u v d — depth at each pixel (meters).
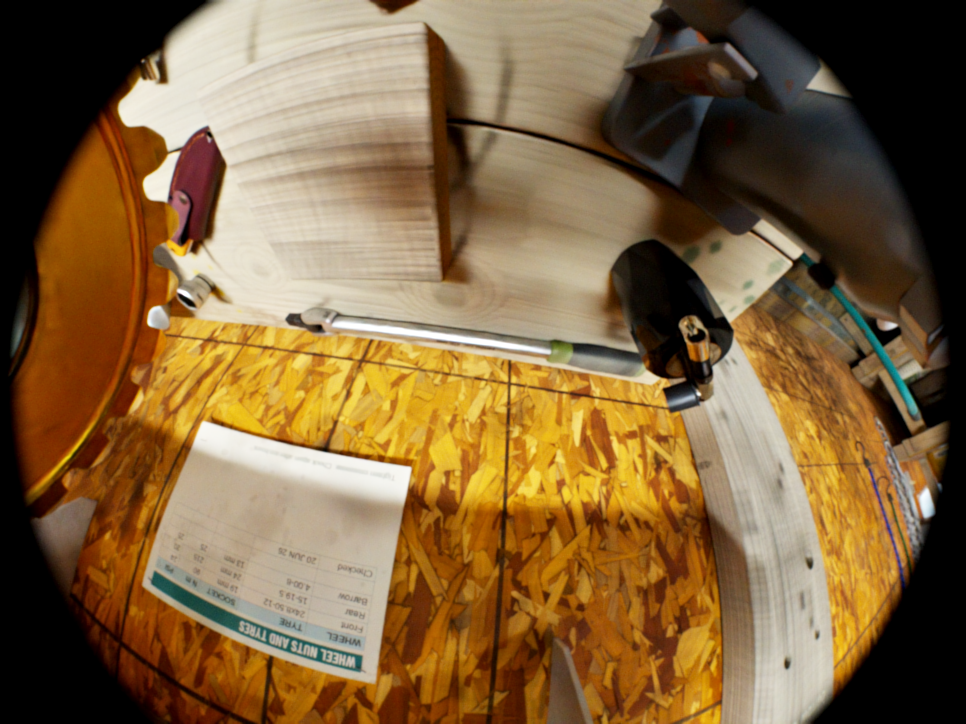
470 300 0.223
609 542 0.218
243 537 0.165
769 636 0.118
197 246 0.163
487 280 0.202
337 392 0.265
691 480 0.267
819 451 0.339
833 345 0.717
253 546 0.164
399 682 0.134
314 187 0.106
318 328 0.246
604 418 0.299
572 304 0.214
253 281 0.208
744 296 0.168
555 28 0.060
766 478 0.215
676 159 0.089
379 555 0.184
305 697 0.110
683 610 0.181
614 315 0.219
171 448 0.188
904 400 0.198
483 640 0.162
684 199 0.120
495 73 0.082
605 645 0.164
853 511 0.261
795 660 0.095
